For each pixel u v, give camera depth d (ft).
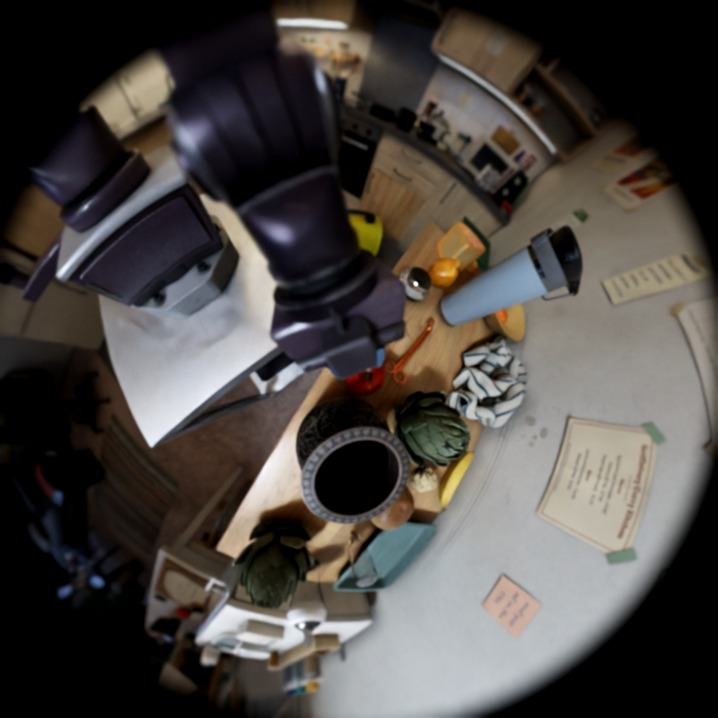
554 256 0.288
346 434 0.349
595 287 0.487
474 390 0.926
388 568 0.763
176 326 0.634
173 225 0.316
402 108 1.041
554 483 0.425
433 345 0.980
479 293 0.659
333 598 0.601
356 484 0.560
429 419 0.597
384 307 0.276
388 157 2.074
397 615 0.454
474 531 0.630
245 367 0.737
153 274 0.393
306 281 0.196
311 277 0.191
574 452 0.408
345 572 0.644
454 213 2.579
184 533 0.981
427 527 0.776
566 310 0.728
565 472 0.402
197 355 0.666
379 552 0.759
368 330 0.255
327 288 0.216
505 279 0.507
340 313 0.233
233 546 0.545
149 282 0.401
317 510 0.314
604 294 0.418
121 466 1.847
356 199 3.452
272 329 0.273
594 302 0.497
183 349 0.643
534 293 0.439
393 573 0.725
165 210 0.251
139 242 0.256
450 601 0.372
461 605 0.316
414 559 0.735
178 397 0.618
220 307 0.715
